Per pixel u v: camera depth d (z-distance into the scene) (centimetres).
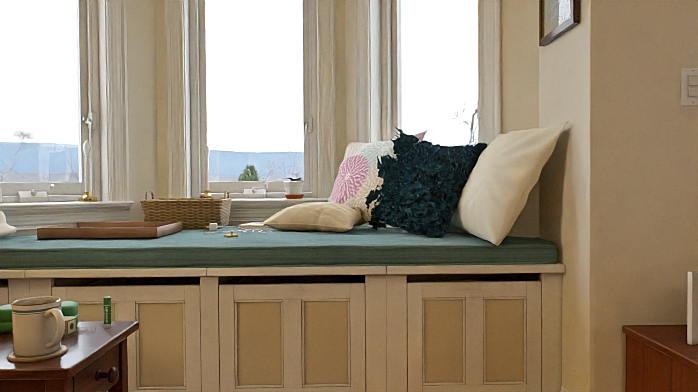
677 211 165.5
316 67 283.1
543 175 202.0
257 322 184.4
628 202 165.1
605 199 164.9
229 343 183.6
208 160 275.6
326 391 184.8
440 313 185.7
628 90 164.3
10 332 116.5
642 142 164.8
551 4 188.8
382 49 268.7
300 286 183.7
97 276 179.1
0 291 181.6
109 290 182.4
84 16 259.1
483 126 221.4
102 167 261.0
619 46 163.9
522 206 181.2
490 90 218.5
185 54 274.7
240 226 239.9
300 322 184.0
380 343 184.6
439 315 185.7
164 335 183.9
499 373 186.6
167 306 183.7
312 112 283.6
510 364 186.6
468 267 181.7
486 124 220.2
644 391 152.5
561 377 186.3
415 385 185.3
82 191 259.3
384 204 223.3
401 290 184.4
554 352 186.0
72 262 179.8
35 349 99.1
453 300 185.7
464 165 211.3
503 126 216.3
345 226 217.5
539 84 205.3
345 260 181.9
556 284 185.5
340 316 185.0
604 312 165.7
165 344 183.9
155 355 184.0
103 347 108.0
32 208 229.9
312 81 283.2
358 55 267.8
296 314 183.9
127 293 182.5
